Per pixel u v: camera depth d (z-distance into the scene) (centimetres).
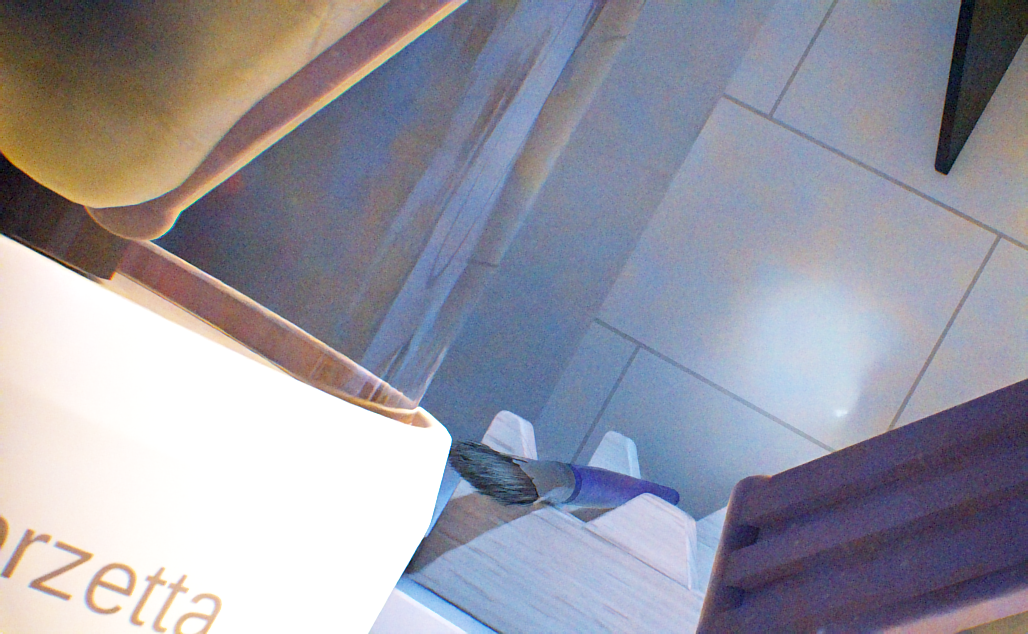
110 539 20.9
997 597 9.0
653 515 51.9
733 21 72.8
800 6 71.6
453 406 73.1
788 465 69.1
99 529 20.8
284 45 7.3
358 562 24.1
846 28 71.0
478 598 52.8
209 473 21.4
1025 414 9.7
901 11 70.6
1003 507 9.4
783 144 70.9
